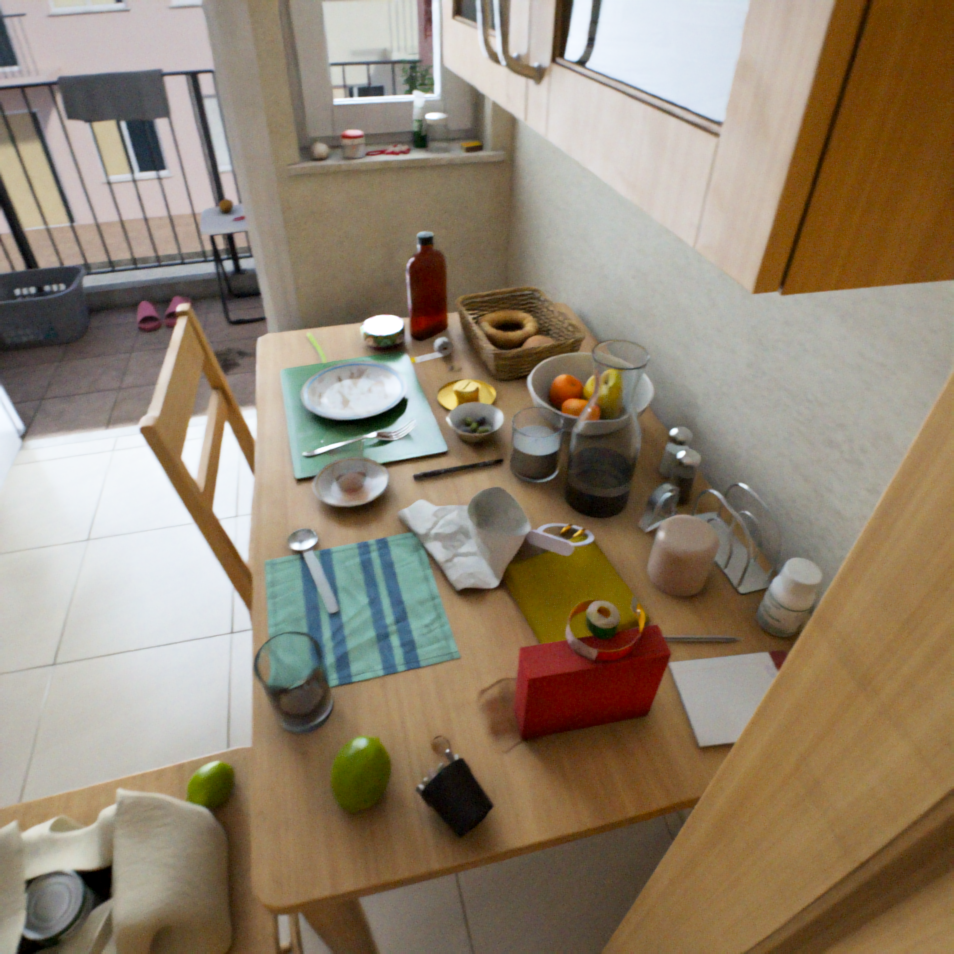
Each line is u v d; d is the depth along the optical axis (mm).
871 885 221
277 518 932
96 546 1889
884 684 199
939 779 181
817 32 285
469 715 703
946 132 326
